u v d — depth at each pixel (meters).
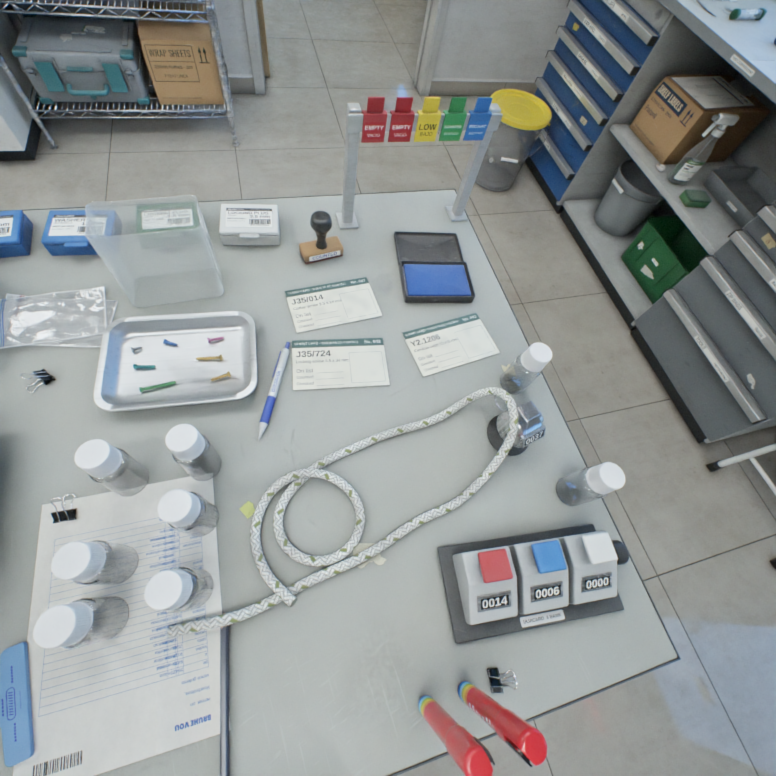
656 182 1.619
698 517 1.486
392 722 0.358
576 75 1.885
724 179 1.653
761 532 1.492
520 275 1.956
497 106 0.543
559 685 0.390
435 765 1.044
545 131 2.137
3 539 0.380
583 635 0.414
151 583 0.310
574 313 1.887
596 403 1.664
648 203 1.838
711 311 1.463
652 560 1.385
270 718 0.347
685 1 1.396
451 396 0.527
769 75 1.190
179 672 0.351
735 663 1.265
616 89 1.679
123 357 0.483
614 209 1.939
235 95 2.317
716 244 1.463
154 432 0.449
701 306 1.494
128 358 0.484
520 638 0.404
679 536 1.440
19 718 0.317
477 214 2.125
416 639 0.391
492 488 0.475
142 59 1.861
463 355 0.558
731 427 1.458
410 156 2.281
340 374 0.516
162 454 0.439
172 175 1.938
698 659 1.256
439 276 0.606
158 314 0.521
